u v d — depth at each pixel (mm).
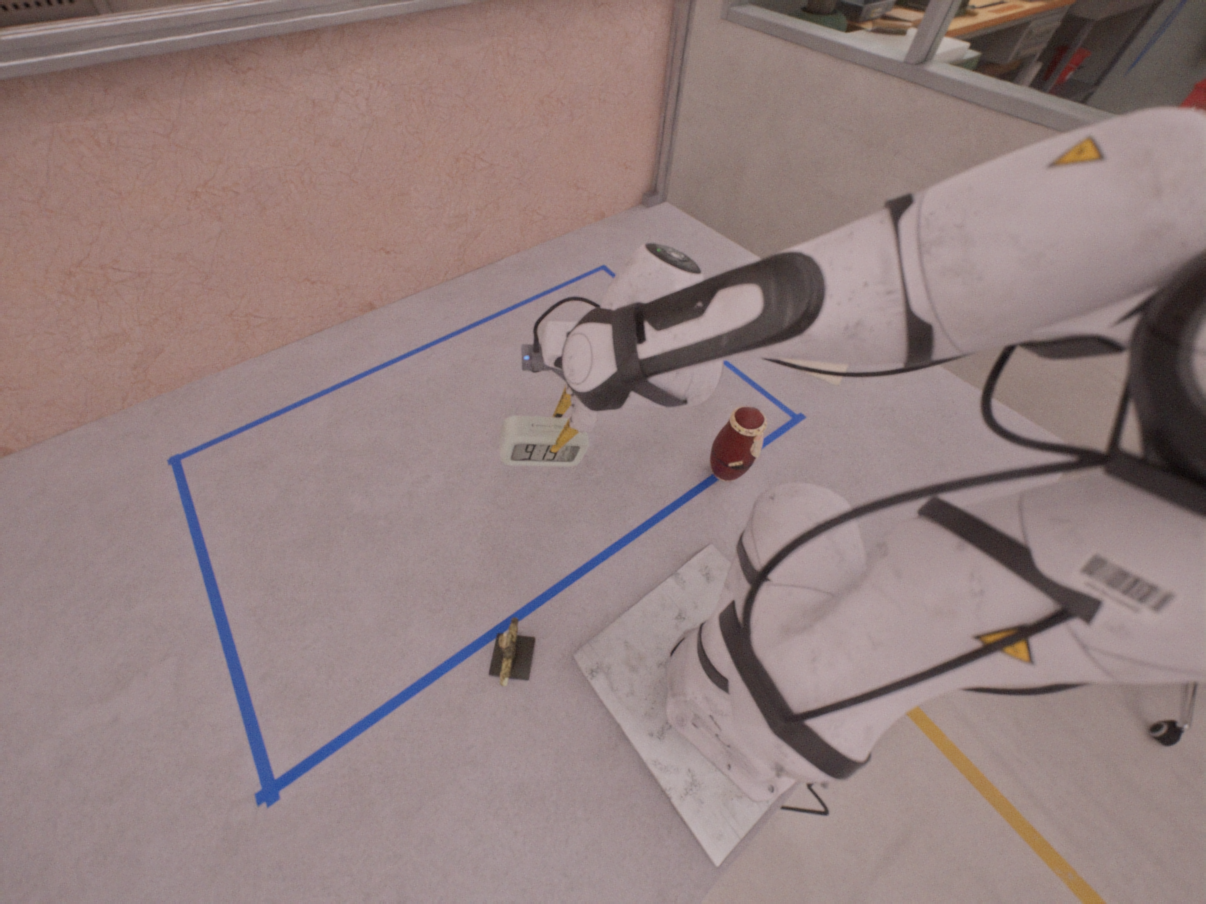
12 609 758
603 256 1361
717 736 625
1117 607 225
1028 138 1350
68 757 643
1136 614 221
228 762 641
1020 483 917
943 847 1238
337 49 837
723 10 1910
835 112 1741
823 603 353
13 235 748
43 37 622
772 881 1196
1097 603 230
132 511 864
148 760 642
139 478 906
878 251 289
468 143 1081
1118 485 238
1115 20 3807
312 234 1008
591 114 1222
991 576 266
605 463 936
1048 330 259
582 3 1033
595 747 655
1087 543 236
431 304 1225
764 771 578
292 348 1123
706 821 596
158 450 945
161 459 932
